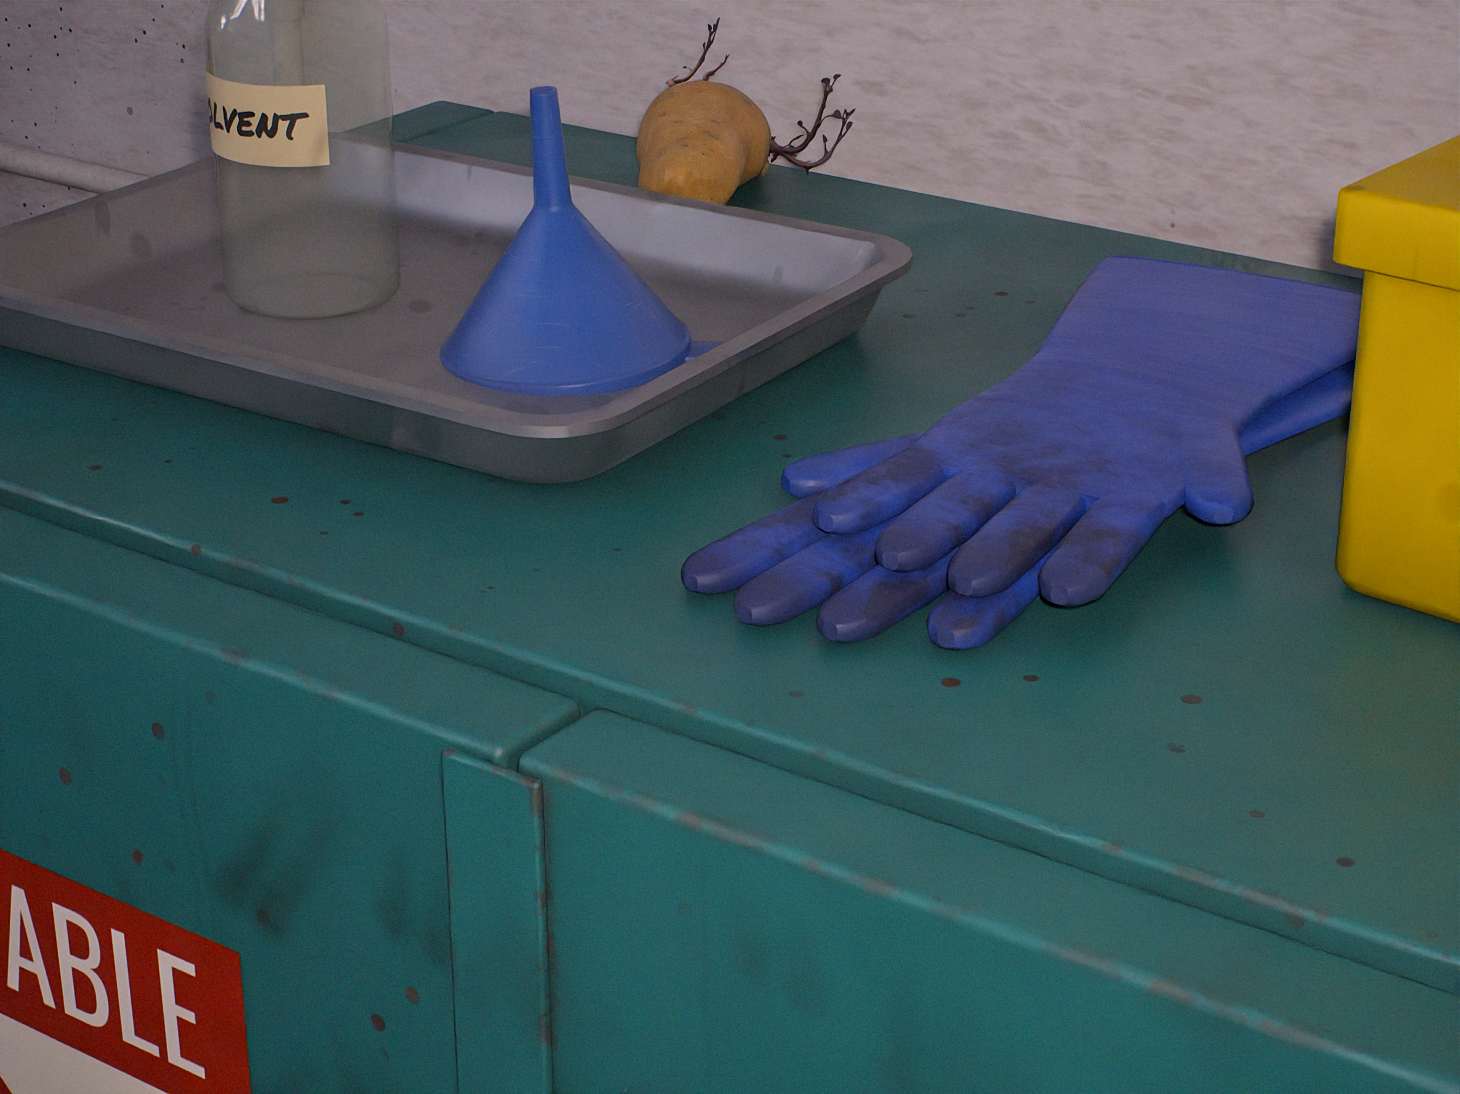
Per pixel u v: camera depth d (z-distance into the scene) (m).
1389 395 0.781
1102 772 0.714
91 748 0.848
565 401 0.951
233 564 0.841
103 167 1.525
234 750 0.807
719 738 0.745
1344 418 0.946
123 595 0.829
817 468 0.877
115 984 0.883
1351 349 0.957
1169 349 0.945
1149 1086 0.646
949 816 0.707
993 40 1.178
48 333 0.984
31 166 1.550
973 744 0.728
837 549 0.818
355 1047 0.821
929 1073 0.686
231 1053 0.858
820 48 1.232
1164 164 1.150
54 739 0.858
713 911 0.712
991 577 0.780
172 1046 0.876
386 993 0.803
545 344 0.959
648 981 0.735
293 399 0.927
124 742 0.837
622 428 0.888
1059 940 0.651
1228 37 1.113
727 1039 0.725
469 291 1.060
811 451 0.919
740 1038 0.722
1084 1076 0.657
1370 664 0.772
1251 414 0.901
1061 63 1.162
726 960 0.715
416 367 0.982
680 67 1.281
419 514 0.870
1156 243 1.127
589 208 1.099
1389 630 0.792
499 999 0.767
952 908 0.666
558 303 0.962
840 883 0.682
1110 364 0.932
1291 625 0.795
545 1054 0.765
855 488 0.831
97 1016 0.895
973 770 0.715
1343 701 0.751
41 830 0.879
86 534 0.879
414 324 1.025
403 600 0.812
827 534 0.839
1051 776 0.712
